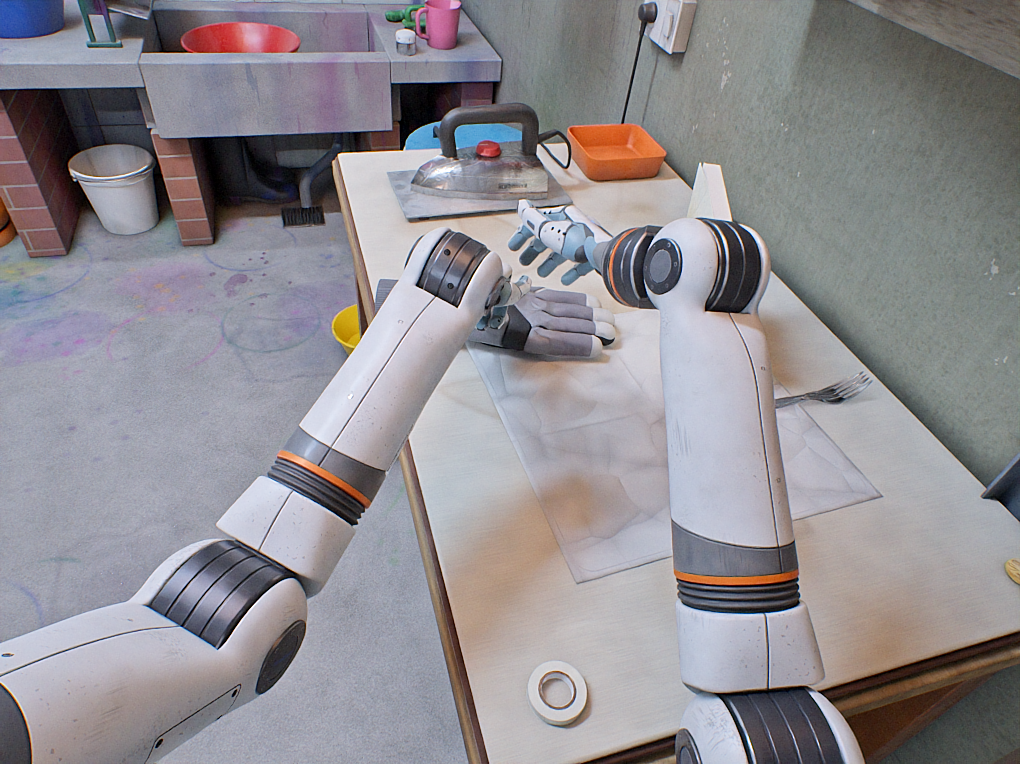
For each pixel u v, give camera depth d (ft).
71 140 8.073
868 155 2.794
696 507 1.369
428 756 4.047
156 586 1.338
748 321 1.455
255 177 8.310
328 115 6.996
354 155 3.930
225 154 7.968
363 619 4.634
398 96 7.326
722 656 1.299
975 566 2.187
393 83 6.974
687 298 1.412
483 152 3.522
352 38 8.076
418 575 4.912
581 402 2.582
